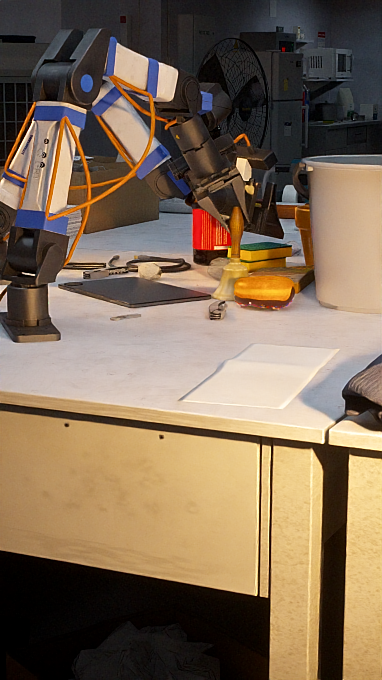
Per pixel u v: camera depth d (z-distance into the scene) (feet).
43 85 6.493
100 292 7.518
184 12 32.103
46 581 11.051
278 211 11.603
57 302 7.333
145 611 7.869
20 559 11.426
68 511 5.348
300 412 4.976
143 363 5.803
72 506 5.335
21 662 7.204
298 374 5.588
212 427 4.934
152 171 7.876
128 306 7.169
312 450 4.847
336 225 6.981
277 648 5.058
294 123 33.891
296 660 5.032
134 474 5.184
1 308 7.139
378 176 6.793
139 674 6.859
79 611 10.439
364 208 6.862
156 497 5.161
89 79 6.449
